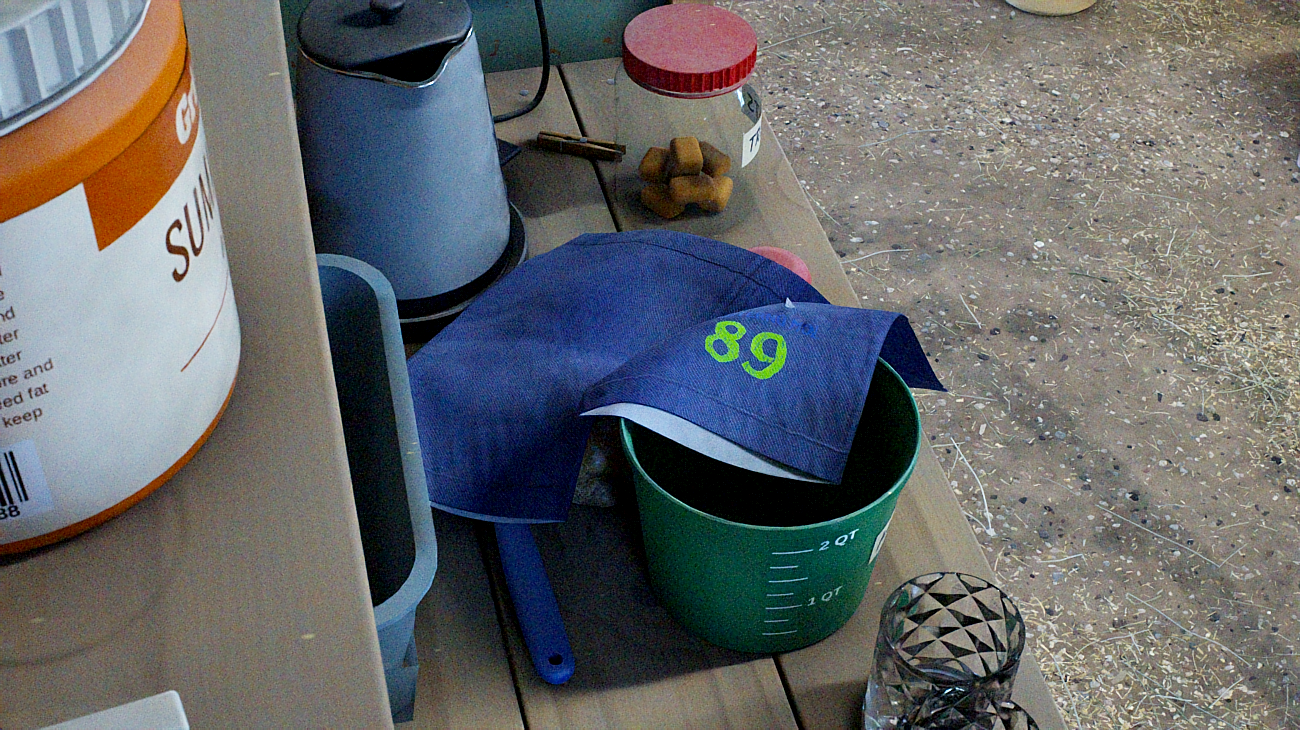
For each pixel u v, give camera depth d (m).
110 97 0.392
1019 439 2.459
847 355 1.048
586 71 1.508
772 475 1.042
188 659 0.423
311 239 0.545
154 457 0.451
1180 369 2.570
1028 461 2.428
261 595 0.438
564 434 1.087
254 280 0.528
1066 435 2.466
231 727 0.408
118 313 0.417
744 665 1.045
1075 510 2.360
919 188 2.882
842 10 3.291
